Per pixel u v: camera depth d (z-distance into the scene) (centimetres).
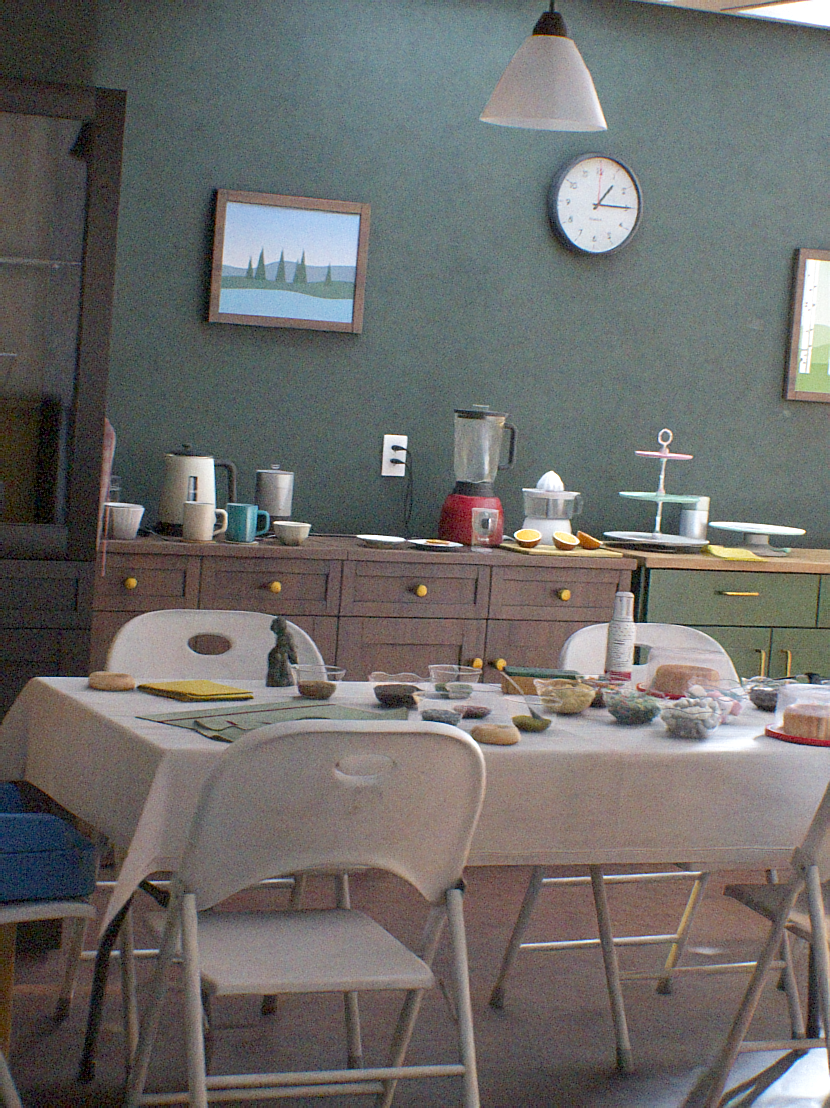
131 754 416.9
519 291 736.5
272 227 698.4
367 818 387.3
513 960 546.2
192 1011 382.0
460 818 397.3
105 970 474.3
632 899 668.0
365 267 711.4
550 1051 518.1
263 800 381.0
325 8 700.3
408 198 717.7
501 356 736.2
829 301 781.7
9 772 474.4
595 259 746.3
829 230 781.2
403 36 711.5
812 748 458.2
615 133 744.6
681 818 443.9
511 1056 512.3
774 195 771.1
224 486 702.9
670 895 676.6
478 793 396.1
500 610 696.8
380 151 712.3
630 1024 543.6
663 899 671.0
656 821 442.1
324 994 548.9
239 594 663.1
